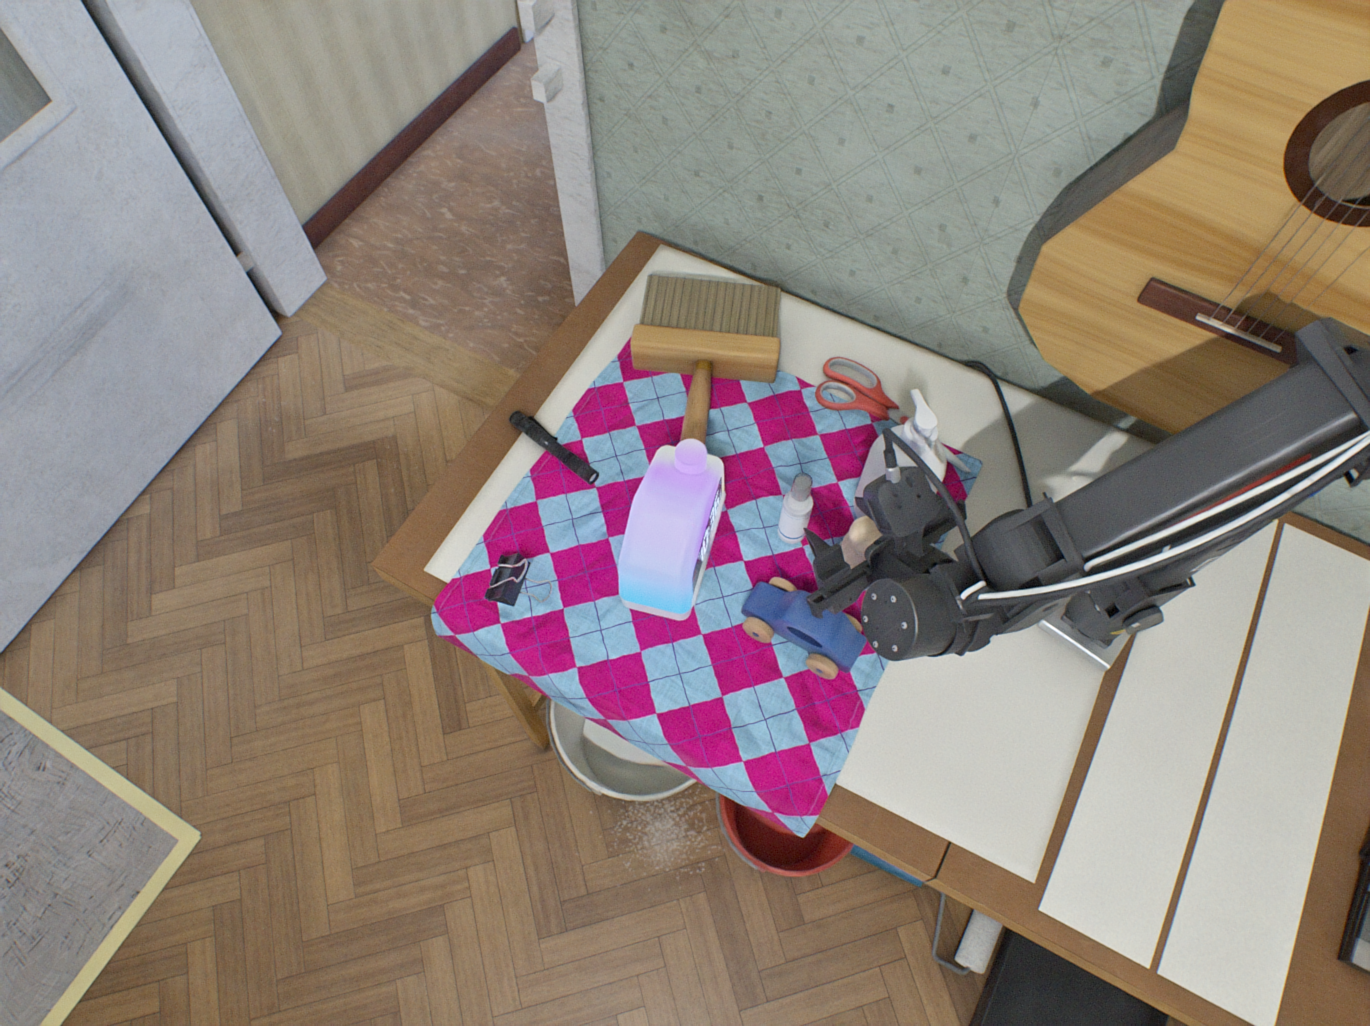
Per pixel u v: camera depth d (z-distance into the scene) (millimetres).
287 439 1962
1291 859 806
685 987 1468
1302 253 653
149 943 1491
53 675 1710
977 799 834
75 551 1793
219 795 1608
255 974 1471
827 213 1031
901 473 698
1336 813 826
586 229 1265
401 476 1918
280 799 1606
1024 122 815
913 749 856
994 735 862
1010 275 968
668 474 866
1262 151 610
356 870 1551
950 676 890
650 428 1021
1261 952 770
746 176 1048
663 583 840
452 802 1606
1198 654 898
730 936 1505
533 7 936
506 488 987
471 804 1605
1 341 1465
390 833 1580
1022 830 821
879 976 1476
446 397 2013
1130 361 820
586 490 985
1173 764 847
